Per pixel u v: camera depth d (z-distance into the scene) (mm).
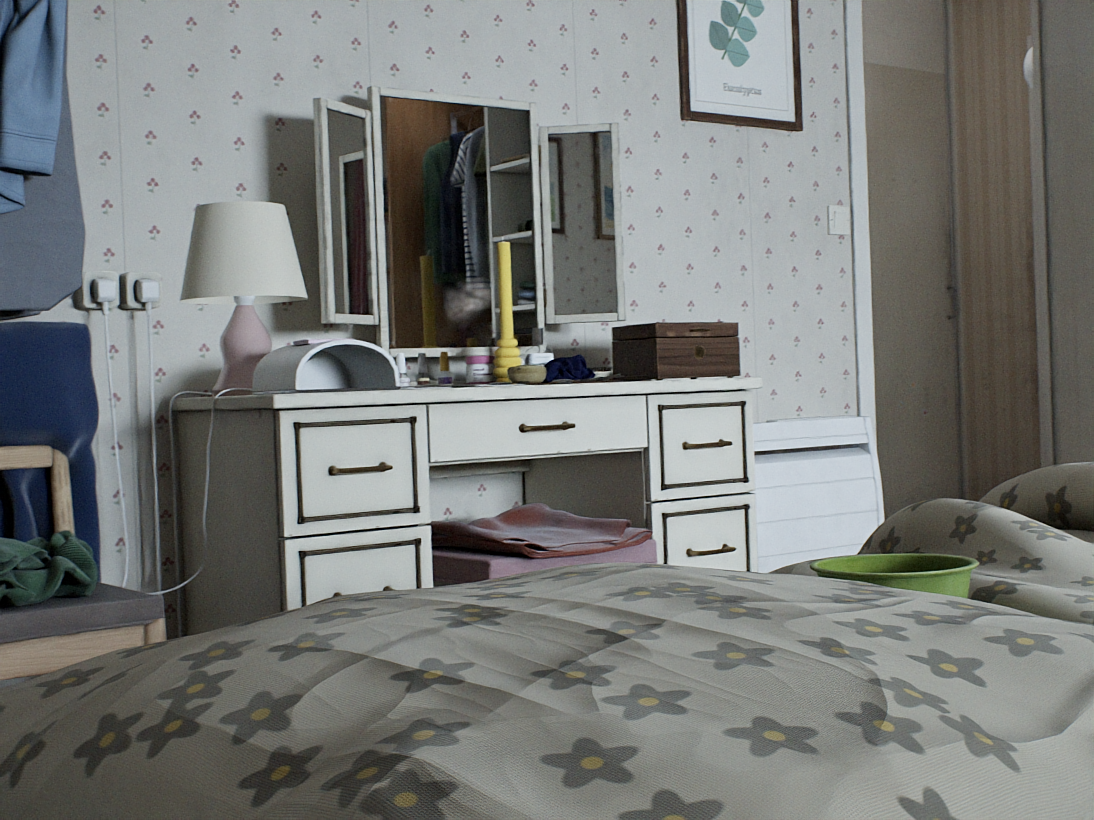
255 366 2666
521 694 599
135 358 2721
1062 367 4350
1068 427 4340
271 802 567
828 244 3809
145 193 2736
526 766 537
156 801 602
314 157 2942
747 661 627
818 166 3790
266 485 2458
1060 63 4316
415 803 513
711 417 2973
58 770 663
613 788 523
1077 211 4287
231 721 626
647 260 3449
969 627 720
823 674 616
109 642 2171
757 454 3558
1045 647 691
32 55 2424
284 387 2470
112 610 2167
